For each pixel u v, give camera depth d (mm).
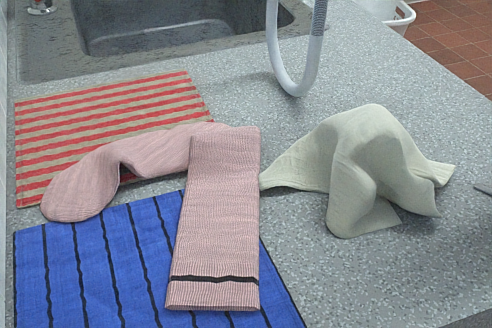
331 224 497
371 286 449
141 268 468
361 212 489
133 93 703
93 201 527
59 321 426
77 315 431
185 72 745
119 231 505
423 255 475
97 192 536
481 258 471
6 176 575
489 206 523
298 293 445
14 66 775
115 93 704
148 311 432
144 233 502
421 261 469
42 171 576
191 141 560
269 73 743
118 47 1190
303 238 494
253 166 558
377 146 491
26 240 498
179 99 689
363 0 2670
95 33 1213
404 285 449
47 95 703
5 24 867
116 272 465
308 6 923
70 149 607
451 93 692
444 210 520
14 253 485
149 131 632
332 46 806
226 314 429
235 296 432
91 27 1200
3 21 851
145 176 554
